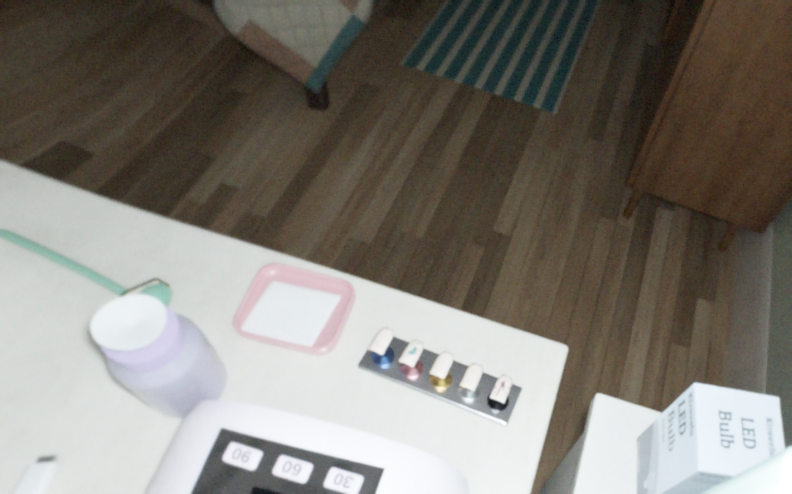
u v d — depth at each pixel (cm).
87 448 36.3
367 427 41.2
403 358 41.2
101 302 41.0
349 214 140.9
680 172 135.0
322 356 43.0
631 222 161.1
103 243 43.2
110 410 37.7
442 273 139.0
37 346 38.7
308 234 135.7
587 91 184.5
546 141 168.7
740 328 143.9
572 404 130.3
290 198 139.3
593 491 42.8
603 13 210.5
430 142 158.2
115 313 31.7
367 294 46.3
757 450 34.2
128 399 38.3
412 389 43.1
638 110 185.7
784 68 105.6
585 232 155.5
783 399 112.6
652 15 218.0
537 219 153.8
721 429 34.3
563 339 138.0
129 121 139.4
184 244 44.7
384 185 147.5
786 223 138.1
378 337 41.5
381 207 144.0
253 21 123.2
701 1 103.5
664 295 151.4
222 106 148.5
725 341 148.8
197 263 44.2
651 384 137.6
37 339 38.9
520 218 152.6
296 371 42.0
